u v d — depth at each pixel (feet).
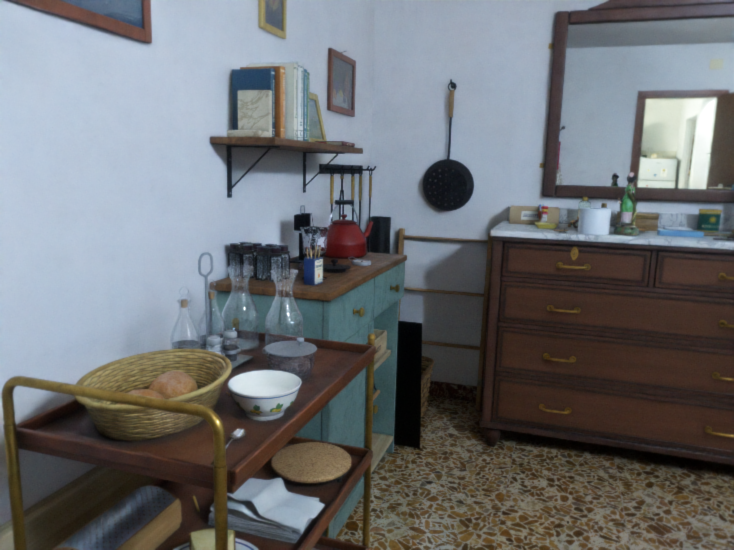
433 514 6.692
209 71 5.355
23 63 3.547
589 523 6.595
